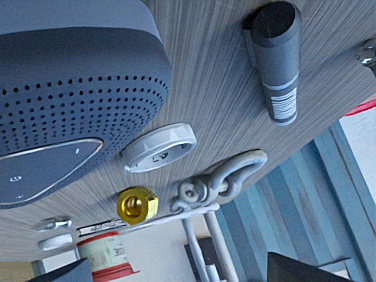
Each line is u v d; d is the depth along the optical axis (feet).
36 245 2.012
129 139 0.446
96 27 0.322
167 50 0.479
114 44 0.324
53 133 0.356
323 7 0.485
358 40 0.617
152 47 0.346
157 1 0.383
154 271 5.796
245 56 0.557
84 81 0.318
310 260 6.282
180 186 1.345
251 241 6.469
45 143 0.373
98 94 0.331
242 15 0.451
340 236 6.284
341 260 6.141
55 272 0.366
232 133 0.950
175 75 0.553
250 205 6.530
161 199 1.686
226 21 0.453
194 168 1.235
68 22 0.313
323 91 0.827
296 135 1.187
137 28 0.342
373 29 0.592
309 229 6.291
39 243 1.929
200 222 5.497
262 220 6.517
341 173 6.257
